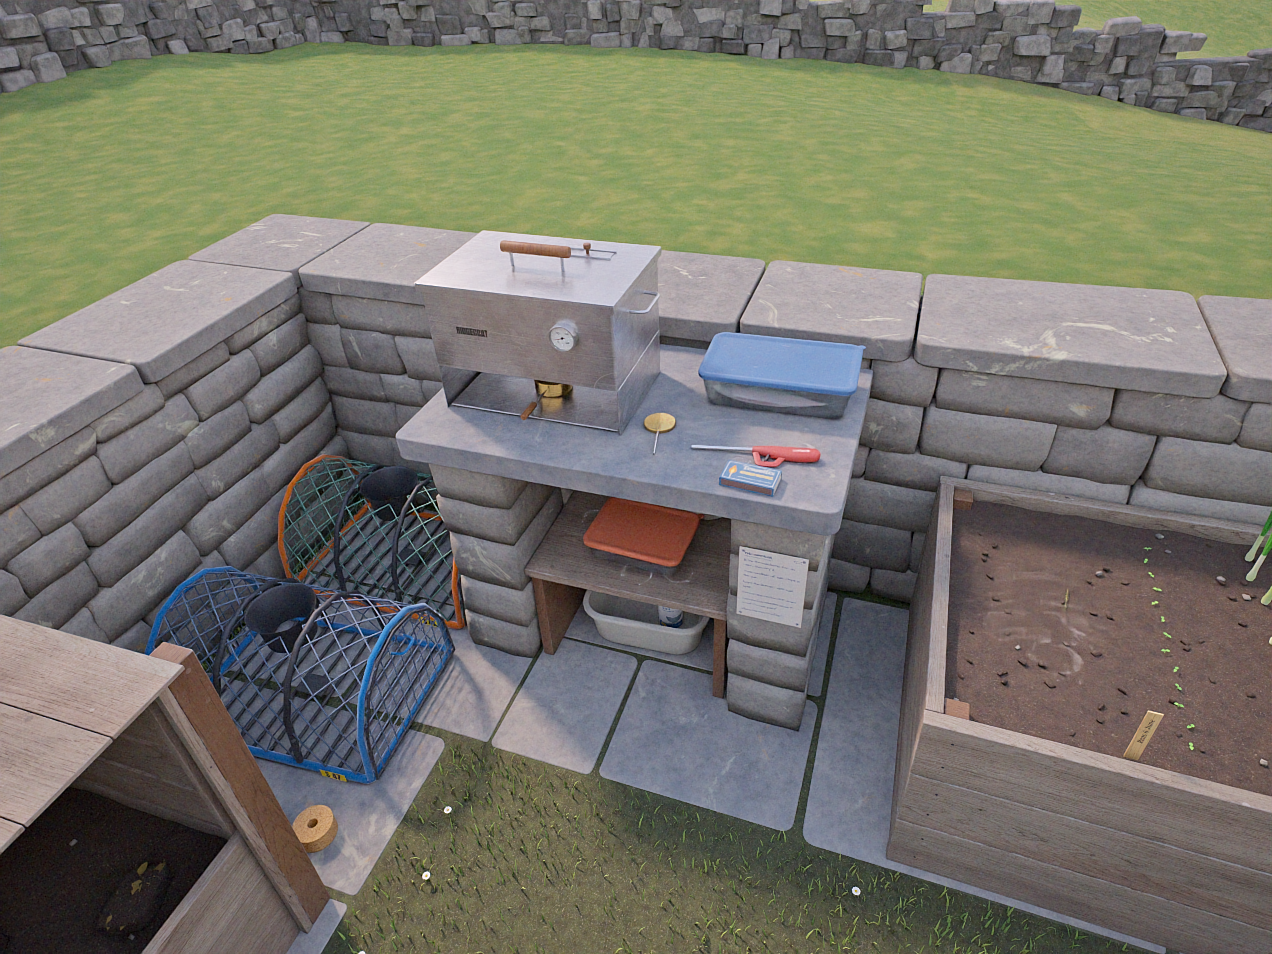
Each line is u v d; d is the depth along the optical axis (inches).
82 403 72.23
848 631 90.18
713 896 68.07
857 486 85.95
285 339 94.73
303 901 65.83
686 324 80.25
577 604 94.03
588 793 75.96
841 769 76.74
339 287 92.98
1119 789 55.50
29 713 46.44
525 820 74.16
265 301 90.08
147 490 80.51
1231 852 55.45
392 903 68.92
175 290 90.75
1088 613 67.59
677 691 84.67
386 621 94.60
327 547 94.11
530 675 87.24
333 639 91.90
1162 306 76.95
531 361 67.74
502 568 80.62
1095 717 59.71
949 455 80.07
